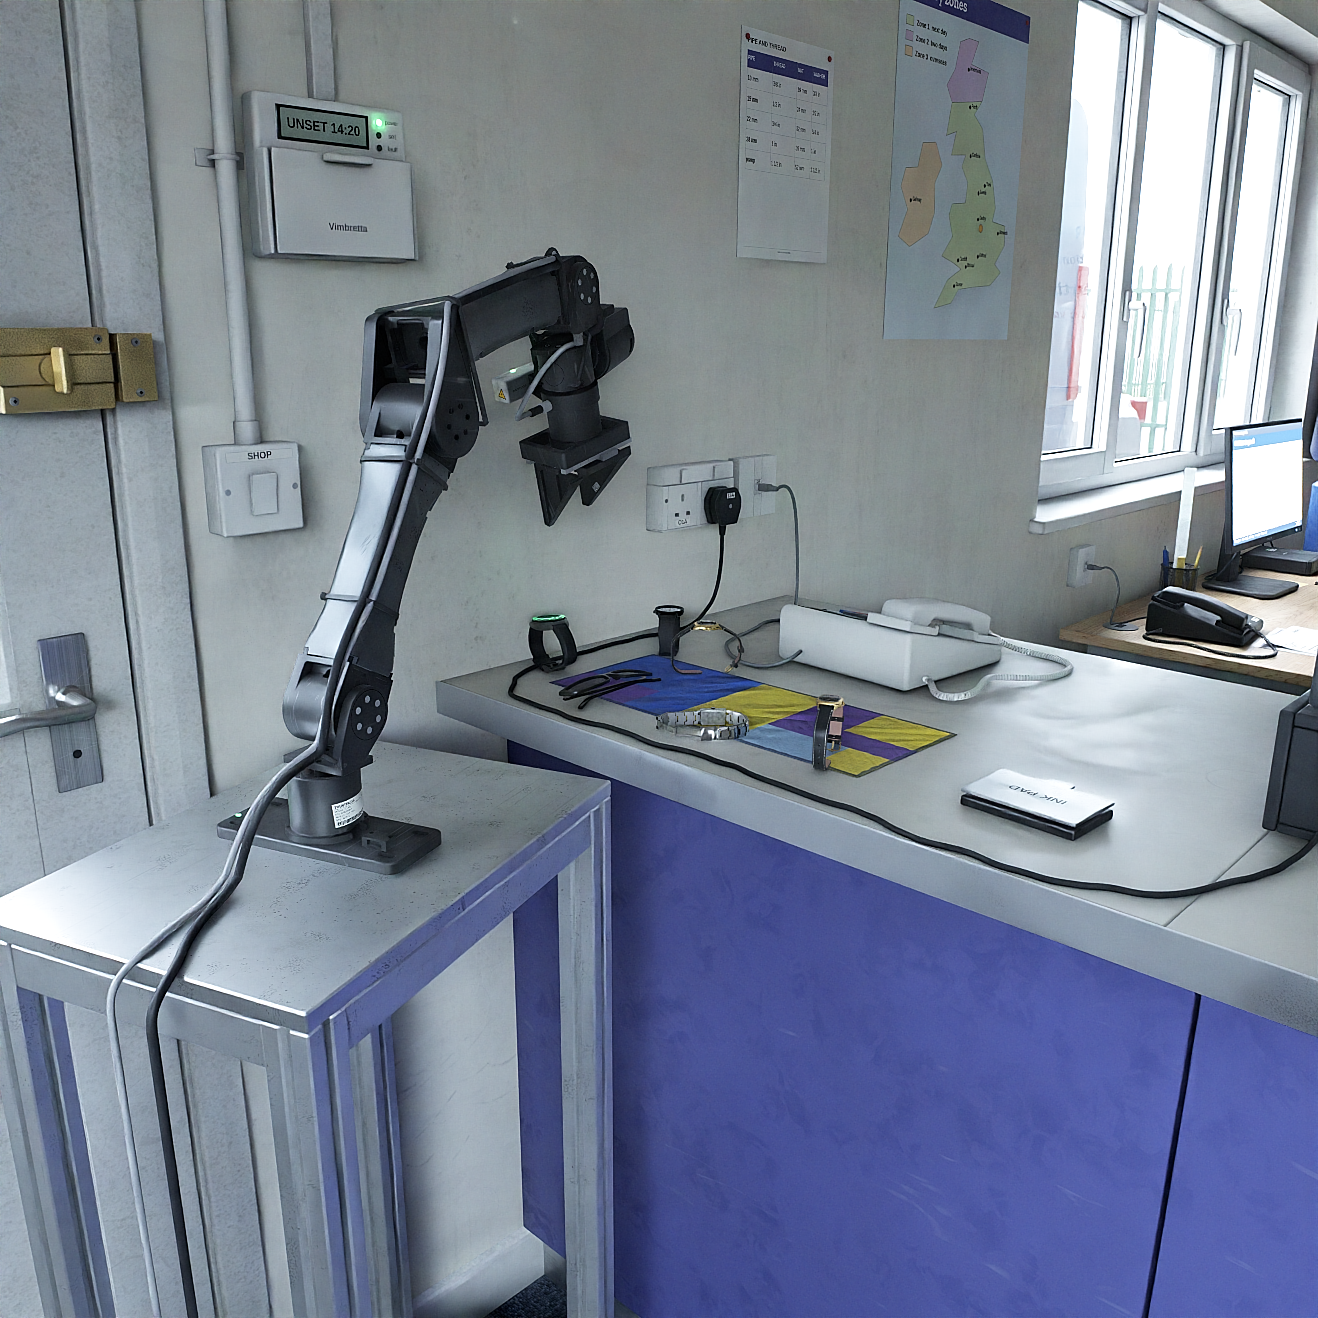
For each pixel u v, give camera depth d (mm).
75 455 1061
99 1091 1195
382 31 1193
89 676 1109
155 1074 777
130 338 1036
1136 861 934
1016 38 2051
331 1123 802
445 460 1039
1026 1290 1098
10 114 968
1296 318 3634
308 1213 801
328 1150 790
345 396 1246
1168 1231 984
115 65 1005
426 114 1249
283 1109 784
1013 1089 1066
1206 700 1345
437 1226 1584
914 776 1111
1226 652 2361
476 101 1290
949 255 2027
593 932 1153
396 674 1363
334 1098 796
